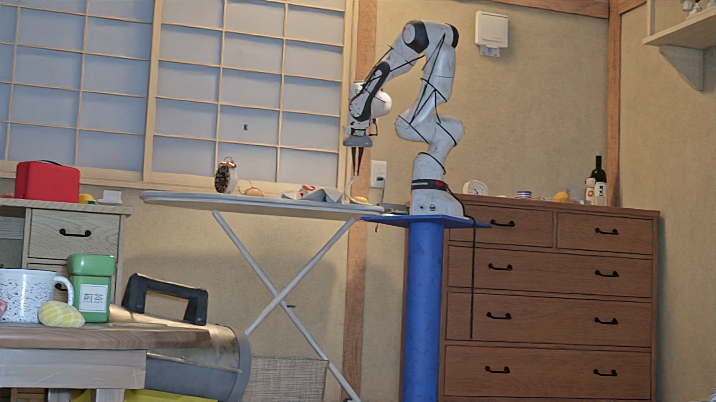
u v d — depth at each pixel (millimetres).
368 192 4510
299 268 4388
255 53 4459
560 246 4286
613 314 4336
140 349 1455
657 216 4440
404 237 4554
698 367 4155
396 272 4526
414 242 3594
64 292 3564
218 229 4293
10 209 3653
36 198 3659
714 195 4143
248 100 4429
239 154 4394
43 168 3685
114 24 4312
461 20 4744
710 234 4148
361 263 4469
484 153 4717
